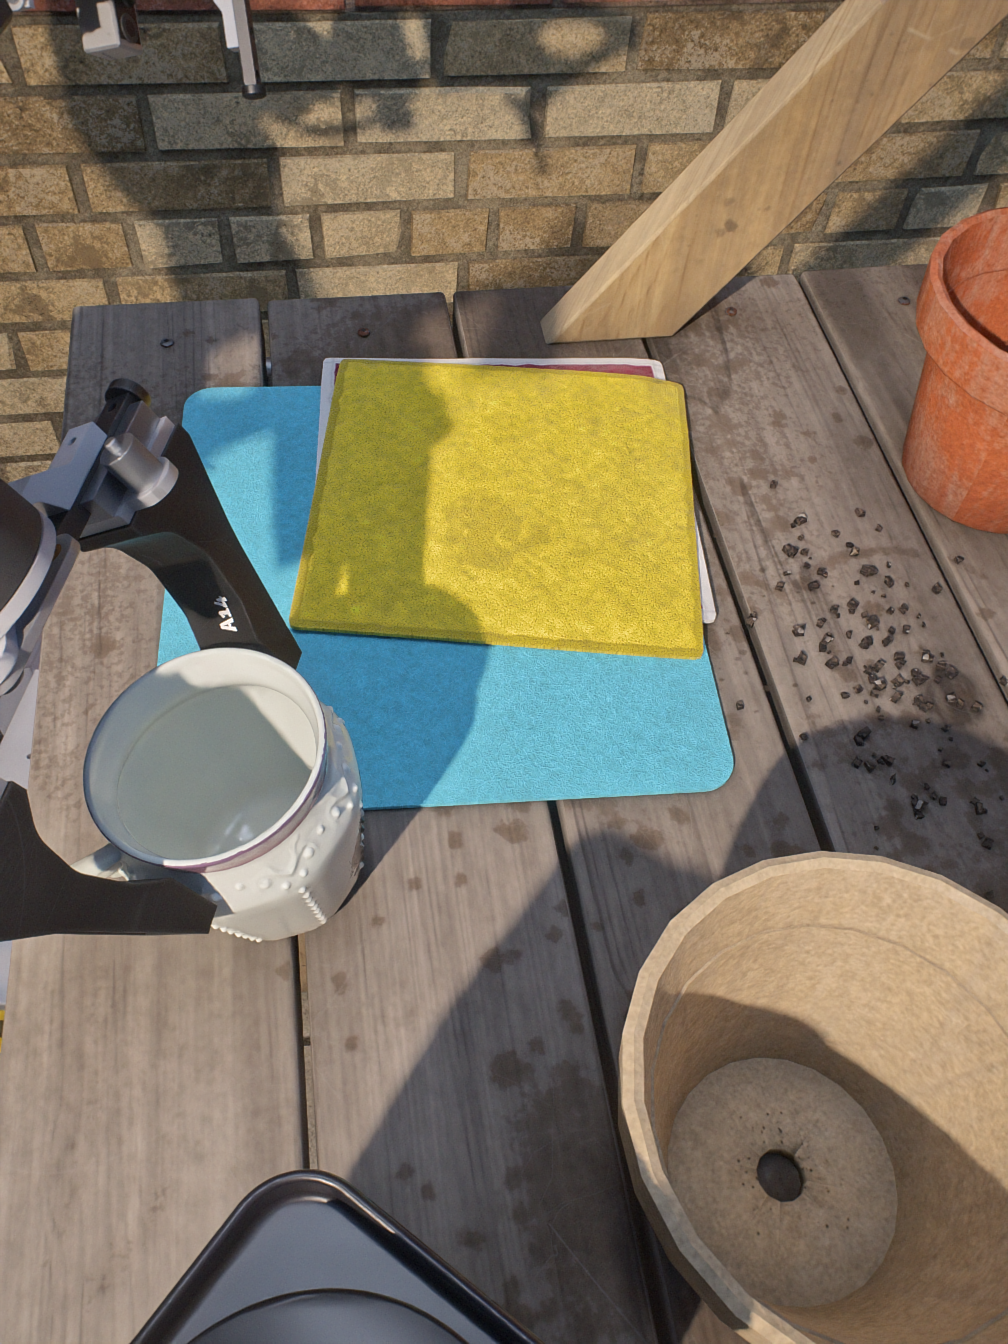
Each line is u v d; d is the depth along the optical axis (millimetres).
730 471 553
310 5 1196
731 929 319
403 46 1245
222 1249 219
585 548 509
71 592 489
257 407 558
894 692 481
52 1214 349
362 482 526
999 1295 284
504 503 523
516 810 438
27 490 303
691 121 1368
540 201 1427
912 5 485
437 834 431
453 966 401
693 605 493
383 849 426
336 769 349
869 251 1564
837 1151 364
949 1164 337
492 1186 360
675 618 488
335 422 548
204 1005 388
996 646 498
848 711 474
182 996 389
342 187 1367
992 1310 280
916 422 532
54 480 312
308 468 536
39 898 281
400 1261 226
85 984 390
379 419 551
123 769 369
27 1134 362
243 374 576
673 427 560
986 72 1380
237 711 391
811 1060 376
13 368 1507
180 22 1195
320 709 342
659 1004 301
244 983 393
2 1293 336
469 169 1375
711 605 497
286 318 604
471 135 1339
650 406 567
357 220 1404
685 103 1349
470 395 565
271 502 522
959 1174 332
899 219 1534
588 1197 359
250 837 417
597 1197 359
